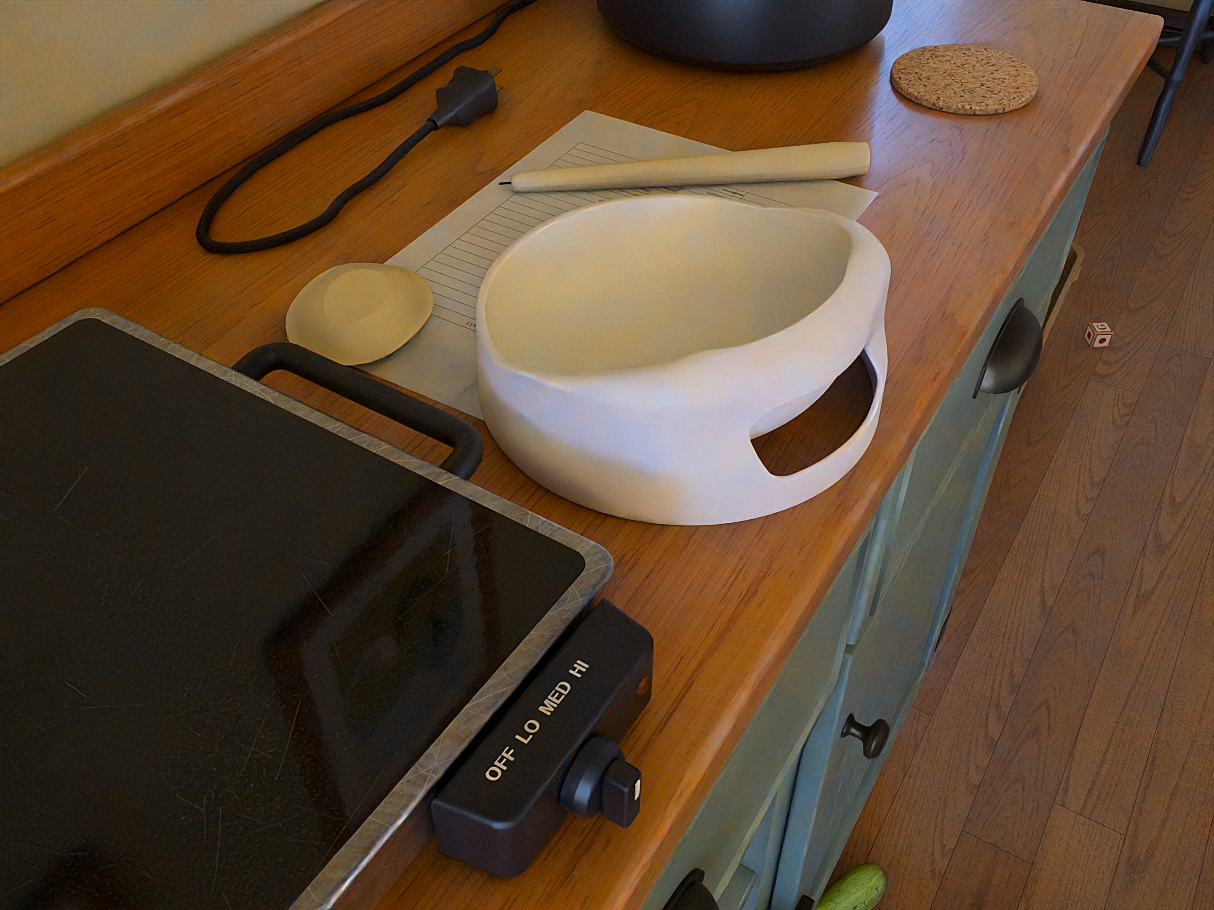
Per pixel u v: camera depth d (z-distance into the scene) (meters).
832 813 1.051
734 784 0.529
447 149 0.748
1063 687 1.539
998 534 1.739
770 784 0.622
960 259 0.660
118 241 0.666
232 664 0.400
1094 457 1.864
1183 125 2.674
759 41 0.800
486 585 0.426
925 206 0.701
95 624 0.412
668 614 0.471
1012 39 0.873
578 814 0.384
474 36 0.873
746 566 0.490
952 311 0.624
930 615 1.210
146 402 0.500
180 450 0.478
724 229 0.618
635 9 0.823
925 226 0.685
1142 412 1.945
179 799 0.363
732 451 0.487
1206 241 2.324
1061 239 0.915
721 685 0.446
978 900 1.326
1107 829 1.392
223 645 0.406
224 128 0.708
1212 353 2.062
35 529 0.445
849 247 0.554
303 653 0.403
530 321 0.582
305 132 0.752
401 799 0.363
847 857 1.362
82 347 0.527
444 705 0.388
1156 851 1.373
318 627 0.412
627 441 0.479
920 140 0.761
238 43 0.726
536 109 0.789
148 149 0.665
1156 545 1.726
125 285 0.635
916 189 0.716
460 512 0.453
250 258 0.655
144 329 0.538
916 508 0.741
